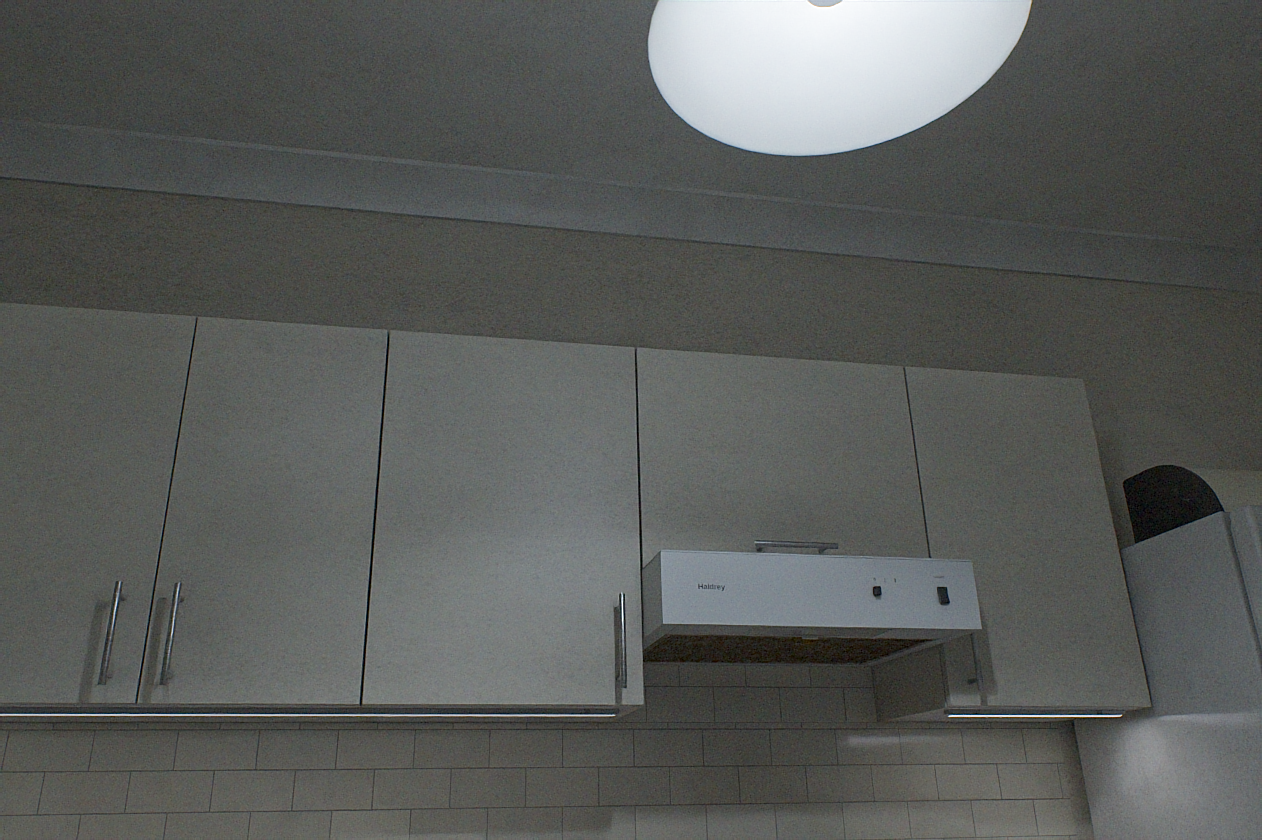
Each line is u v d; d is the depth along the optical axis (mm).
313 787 1927
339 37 2020
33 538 1693
